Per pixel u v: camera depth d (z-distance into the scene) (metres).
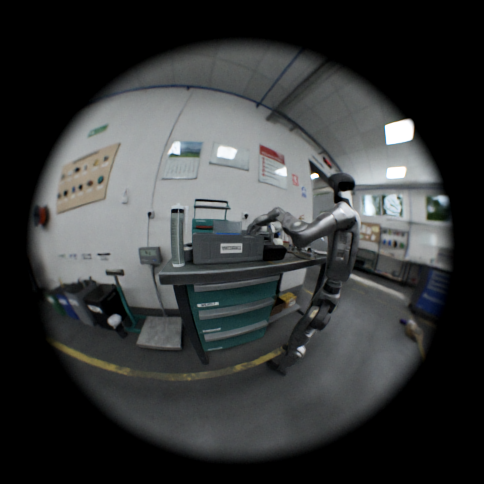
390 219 1.182
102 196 0.410
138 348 0.408
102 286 0.534
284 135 1.027
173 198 0.802
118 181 0.481
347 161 1.394
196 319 0.394
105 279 0.580
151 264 0.768
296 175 1.250
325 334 0.697
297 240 0.280
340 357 0.366
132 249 0.722
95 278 0.495
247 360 0.582
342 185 0.268
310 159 1.319
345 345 0.455
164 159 0.647
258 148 0.961
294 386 0.288
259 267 0.409
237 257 0.444
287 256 0.619
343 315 0.867
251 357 0.611
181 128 0.573
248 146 0.915
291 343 0.387
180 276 0.306
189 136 0.652
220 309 0.417
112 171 0.397
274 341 0.769
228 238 0.412
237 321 0.479
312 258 0.591
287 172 1.182
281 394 0.251
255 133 0.885
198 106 0.492
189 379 0.342
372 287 1.231
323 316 0.293
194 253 0.376
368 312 0.687
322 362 0.406
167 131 0.524
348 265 0.259
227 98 0.536
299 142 1.156
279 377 0.393
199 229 0.691
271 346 0.714
